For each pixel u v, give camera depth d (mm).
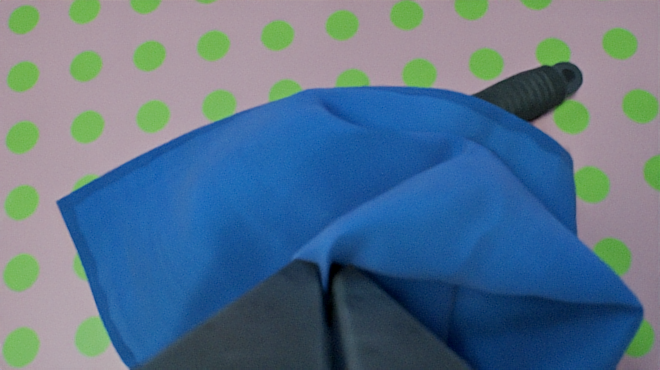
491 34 162
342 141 120
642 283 141
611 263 143
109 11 171
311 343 66
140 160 156
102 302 142
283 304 76
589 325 107
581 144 152
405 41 163
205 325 65
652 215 145
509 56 160
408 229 96
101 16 171
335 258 92
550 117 154
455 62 160
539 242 99
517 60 160
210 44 166
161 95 163
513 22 163
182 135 157
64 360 143
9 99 165
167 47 167
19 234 153
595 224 146
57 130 161
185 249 128
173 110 161
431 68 160
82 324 146
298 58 163
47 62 168
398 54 162
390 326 76
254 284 132
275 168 124
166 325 133
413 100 143
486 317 134
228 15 169
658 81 155
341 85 160
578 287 97
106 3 172
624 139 151
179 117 160
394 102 144
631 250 143
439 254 97
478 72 159
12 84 166
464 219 99
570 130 153
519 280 97
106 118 161
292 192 125
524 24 162
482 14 164
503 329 130
